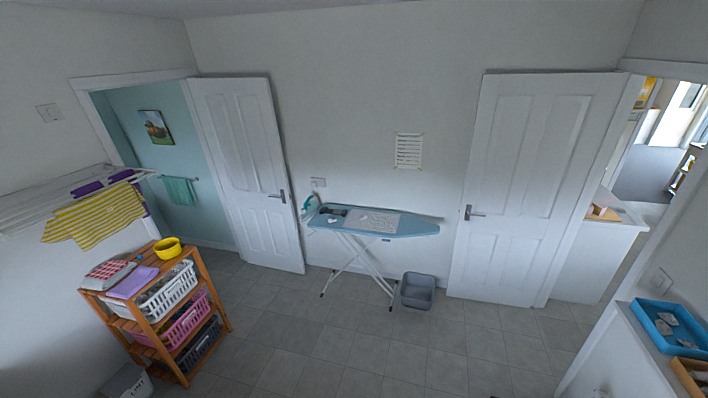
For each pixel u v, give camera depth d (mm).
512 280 2373
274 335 2339
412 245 2594
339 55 1929
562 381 1783
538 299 2441
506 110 1728
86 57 1558
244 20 1980
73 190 1354
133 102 2621
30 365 1463
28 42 1337
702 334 915
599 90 1565
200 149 2693
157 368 2086
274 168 2349
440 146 2060
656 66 1266
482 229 2186
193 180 2850
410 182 2273
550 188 1907
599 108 1608
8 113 1298
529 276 2307
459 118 1928
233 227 2951
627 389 1257
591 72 1612
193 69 2206
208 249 3397
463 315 2452
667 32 1244
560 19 1532
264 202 2587
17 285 1385
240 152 2374
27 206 1254
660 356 888
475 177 1986
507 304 2516
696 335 935
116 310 1729
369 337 2294
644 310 1038
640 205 3970
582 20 1511
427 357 2131
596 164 1786
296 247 2766
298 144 2374
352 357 2150
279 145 2230
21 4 1303
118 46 1703
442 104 1911
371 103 2036
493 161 1904
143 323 1613
